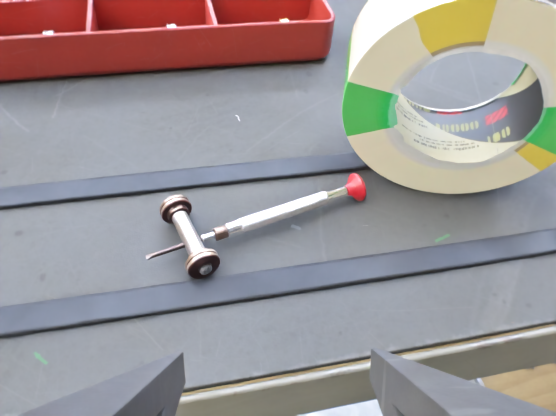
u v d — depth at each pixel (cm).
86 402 9.8
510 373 93.5
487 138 28.2
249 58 37.3
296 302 24.1
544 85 23.0
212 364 21.7
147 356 21.8
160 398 11.9
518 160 26.8
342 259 25.7
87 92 34.6
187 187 28.7
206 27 34.8
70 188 27.9
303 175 30.0
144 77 36.3
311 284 24.5
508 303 24.8
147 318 23.0
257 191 29.0
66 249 25.4
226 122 33.3
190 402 20.8
